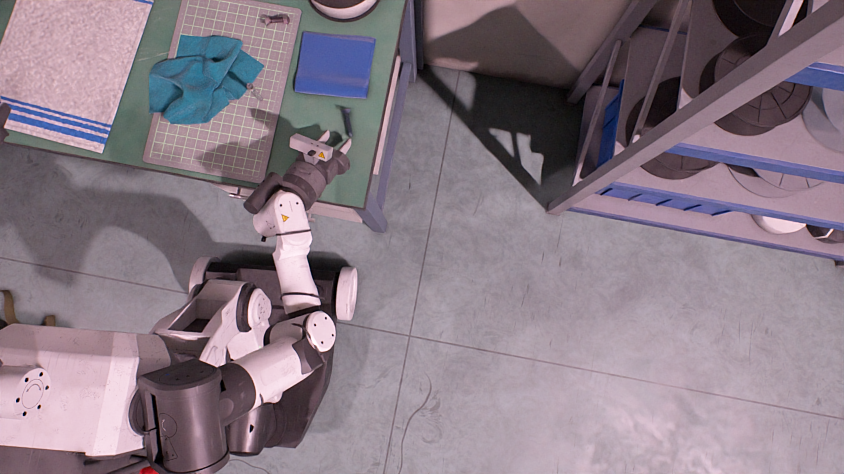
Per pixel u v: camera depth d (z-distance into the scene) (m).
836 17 0.627
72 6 1.331
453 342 2.080
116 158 1.294
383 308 2.095
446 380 2.065
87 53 1.317
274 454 2.039
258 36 1.321
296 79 1.298
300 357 0.979
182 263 2.118
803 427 2.040
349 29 1.326
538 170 2.151
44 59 1.316
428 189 2.145
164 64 1.300
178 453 0.774
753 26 1.161
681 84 1.155
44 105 1.305
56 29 1.324
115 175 2.157
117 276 2.114
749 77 0.796
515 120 2.174
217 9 1.329
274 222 1.063
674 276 2.103
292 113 1.304
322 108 1.305
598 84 2.034
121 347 0.820
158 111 1.300
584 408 2.051
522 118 2.174
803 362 2.066
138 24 1.325
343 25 1.327
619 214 1.979
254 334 1.623
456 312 2.092
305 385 1.900
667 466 2.027
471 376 2.066
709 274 2.104
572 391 2.058
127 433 0.805
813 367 2.064
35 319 2.097
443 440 2.041
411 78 2.136
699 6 1.170
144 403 0.803
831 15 0.637
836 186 1.531
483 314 2.091
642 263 2.109
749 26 1.161
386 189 1.957
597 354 2.073
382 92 1.308
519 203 2.137
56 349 0.801
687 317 2.086
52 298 2.106
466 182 2.147
